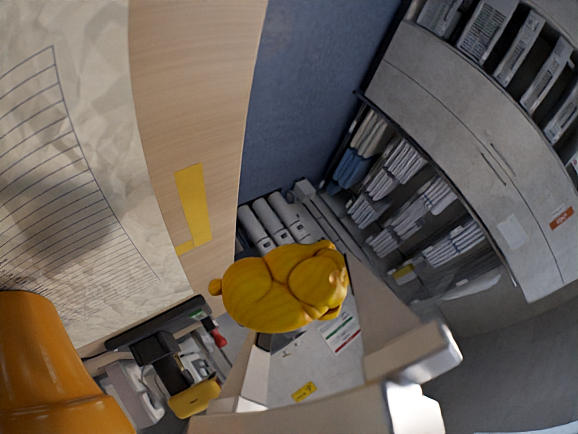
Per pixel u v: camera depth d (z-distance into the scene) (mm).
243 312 111
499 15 452
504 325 1418
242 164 1542
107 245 126
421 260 1791
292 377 1525
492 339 1441
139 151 94
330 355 1681
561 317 725
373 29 1047
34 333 66
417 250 2016
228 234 238
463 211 1570
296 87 1214
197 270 265
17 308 63
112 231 120
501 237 1006
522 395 587
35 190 59
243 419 55
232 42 78
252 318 110
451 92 956
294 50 966
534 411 372
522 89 767
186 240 194
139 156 96
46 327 81
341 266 117
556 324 741
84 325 177
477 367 1302
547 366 558
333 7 804
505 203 928
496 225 1020
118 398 564
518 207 856
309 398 1452
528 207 795
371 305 81
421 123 1220
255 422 52
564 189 547
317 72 1189
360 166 1921
